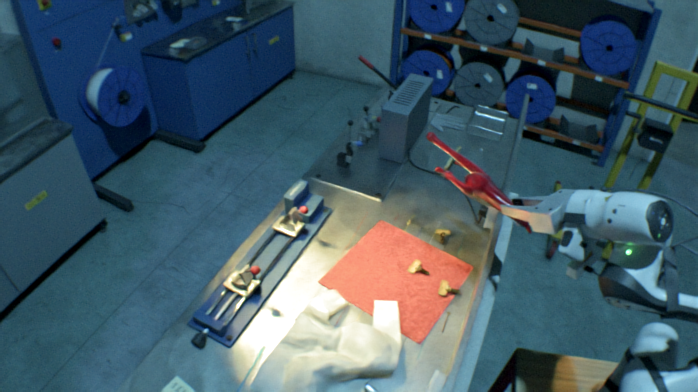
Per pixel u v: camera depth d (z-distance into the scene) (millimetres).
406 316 1082
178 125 3098
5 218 1781
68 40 2242
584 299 2095
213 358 981
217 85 3076
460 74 3235
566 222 704
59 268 2217
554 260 2319
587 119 3200
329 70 4093
